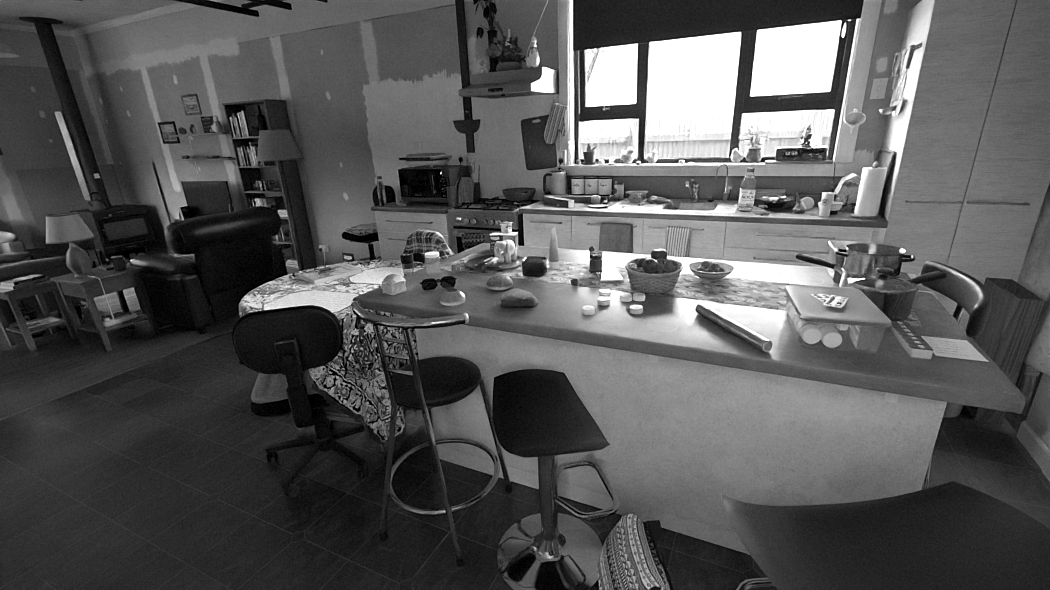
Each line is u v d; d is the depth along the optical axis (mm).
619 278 1822
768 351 1217
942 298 2609
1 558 1838
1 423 2752
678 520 1804
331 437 2273
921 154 2454
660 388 1661
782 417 1507
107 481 2237
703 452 1667
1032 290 2315
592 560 1703
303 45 4652
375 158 4709
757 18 3005
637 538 1331
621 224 3173
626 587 1249
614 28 3379
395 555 1779
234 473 2256
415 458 2308
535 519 1893
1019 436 2262
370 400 2157
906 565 790
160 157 6237
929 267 1573
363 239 4378
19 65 5815
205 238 3723
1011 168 2324
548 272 1980
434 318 1468
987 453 2181
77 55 6283
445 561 1745
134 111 6166
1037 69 2181
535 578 1636
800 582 725
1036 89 2202
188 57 5409
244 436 2536
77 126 5943
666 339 1320
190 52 5369
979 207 2421
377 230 4201
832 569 778
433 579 1677
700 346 1270
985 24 2207
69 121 5903
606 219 3252
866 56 2845
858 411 1404
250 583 1691
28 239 6063
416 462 2279
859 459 1446
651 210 3163
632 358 1671
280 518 1976
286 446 2273
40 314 4099
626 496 1874
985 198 2400
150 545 1869
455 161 4324
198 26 5186
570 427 1524
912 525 866
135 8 5278
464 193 4056
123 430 2635
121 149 6567
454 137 4250
